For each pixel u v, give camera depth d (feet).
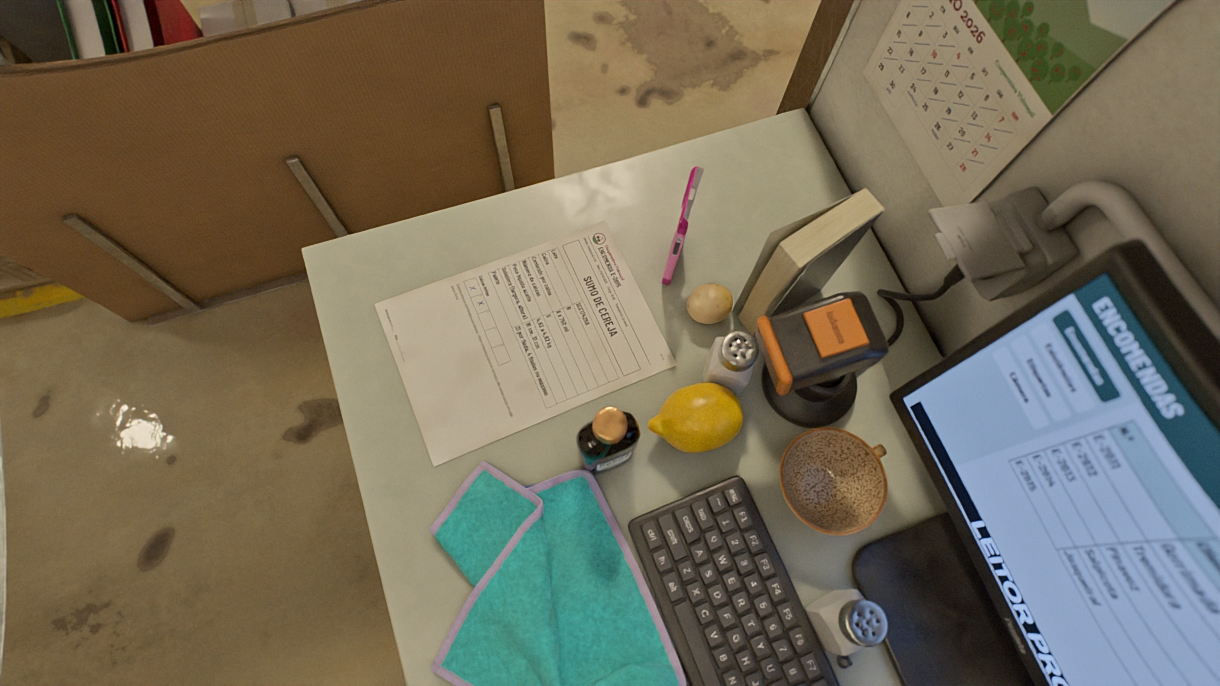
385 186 5.091
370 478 2.319
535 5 4.015
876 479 2.240
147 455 5.200
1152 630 1.436
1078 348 1.379
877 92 2.471
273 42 3.618
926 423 1.998
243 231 4.991
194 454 5.220
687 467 2.382
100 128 3.740
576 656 2.142
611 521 2.298
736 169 2.823
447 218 2.678
